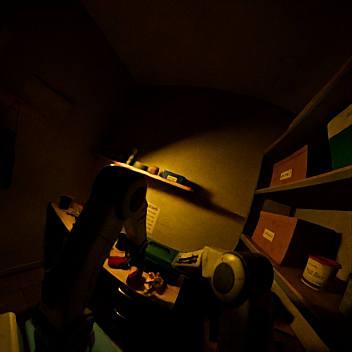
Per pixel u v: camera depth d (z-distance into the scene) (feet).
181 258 1.096
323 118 0.853
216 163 3.014
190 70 3.015
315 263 0.553
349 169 0.384
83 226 0.465
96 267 0.475
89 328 0.263
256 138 2.891
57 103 1.851
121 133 3.935
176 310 2.387
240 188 2.771
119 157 3.182
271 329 0.195
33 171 1.763
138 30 1.745
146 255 1.986
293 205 2.044
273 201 2.515
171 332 1.904
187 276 1.345
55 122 2.027
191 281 2.547
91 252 0.433
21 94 0.867
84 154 3.341
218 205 2.815
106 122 3.749
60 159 2.535
